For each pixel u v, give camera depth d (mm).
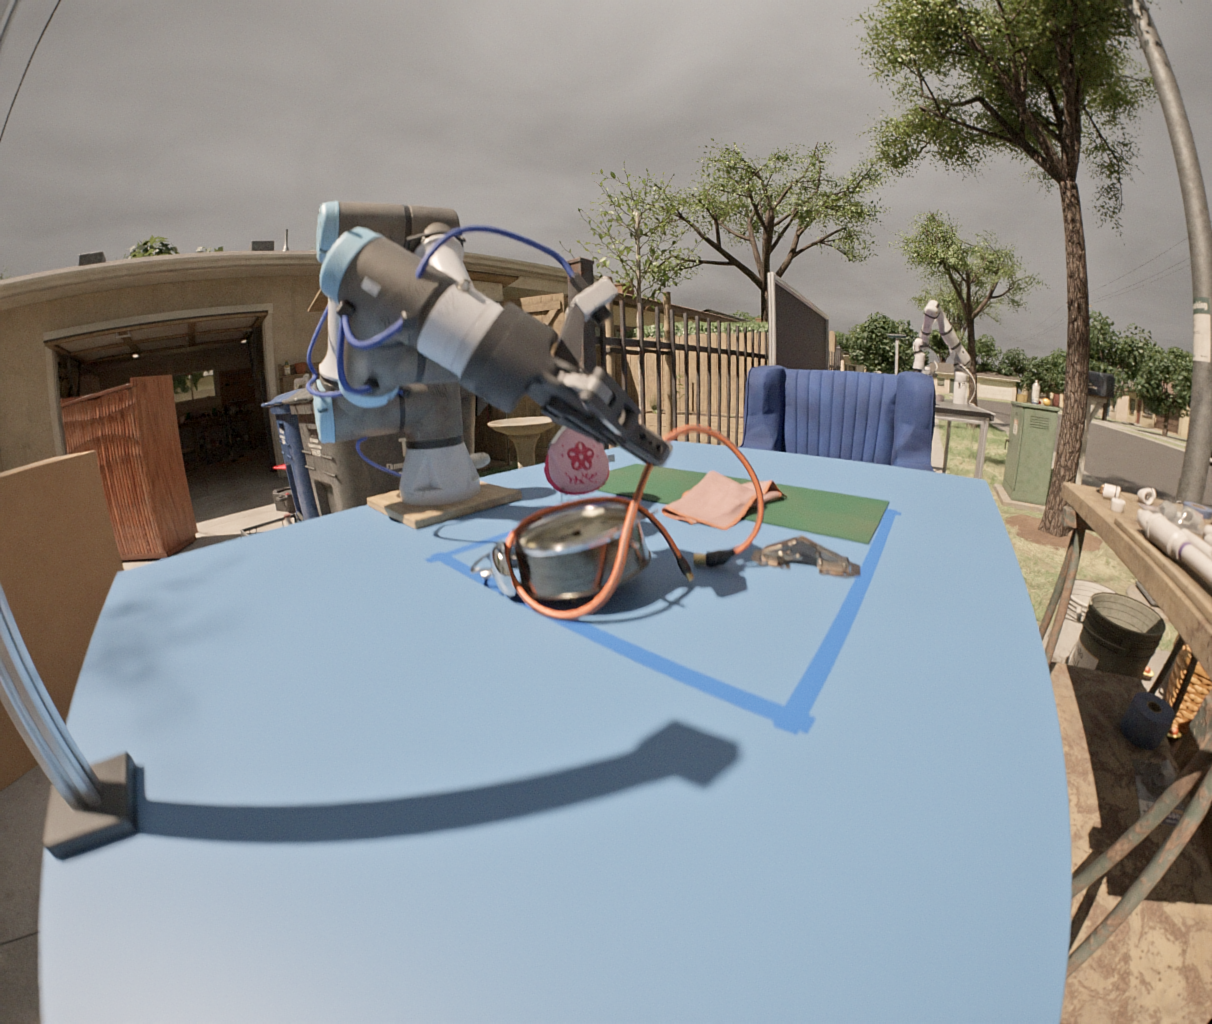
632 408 323
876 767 180
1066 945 56
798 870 135
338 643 306
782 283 2290
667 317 2690
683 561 395
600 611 359
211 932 84
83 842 86
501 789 188
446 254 447
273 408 1854
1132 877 226
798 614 335
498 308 308
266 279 4308
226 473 5677
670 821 169
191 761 168
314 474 1505
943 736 187
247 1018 57
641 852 154
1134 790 362
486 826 167
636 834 163
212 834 130
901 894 111
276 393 4727
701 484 625
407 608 364
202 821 134
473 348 299
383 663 286
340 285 273
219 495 4219
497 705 250
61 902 54
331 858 137
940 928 90
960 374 2302
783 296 2421
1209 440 877
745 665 278
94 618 929
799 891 125
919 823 141
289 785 172
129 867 92
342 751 202
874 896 114
